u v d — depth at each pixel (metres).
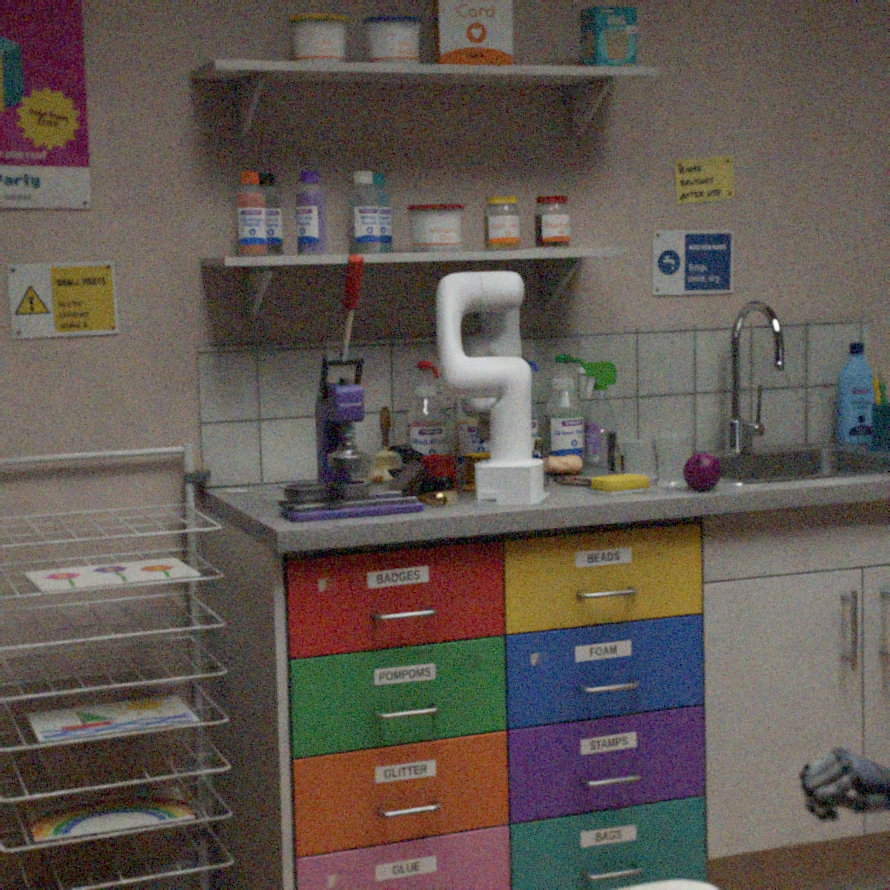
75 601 3.558
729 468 3.943
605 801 3.389
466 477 3.500
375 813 3.214
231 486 3.643
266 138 3.598
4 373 3.458
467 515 3.180
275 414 3.659
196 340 3.590
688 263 3.983
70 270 3.479
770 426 4.103
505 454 3.315
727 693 3.469
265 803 3.262
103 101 3.472
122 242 3.514
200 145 3.550
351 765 3.187
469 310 3.405
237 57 3.559
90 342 3.512
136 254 3.527
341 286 3.691
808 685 3.536
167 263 3.551
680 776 3.444
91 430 3.532
